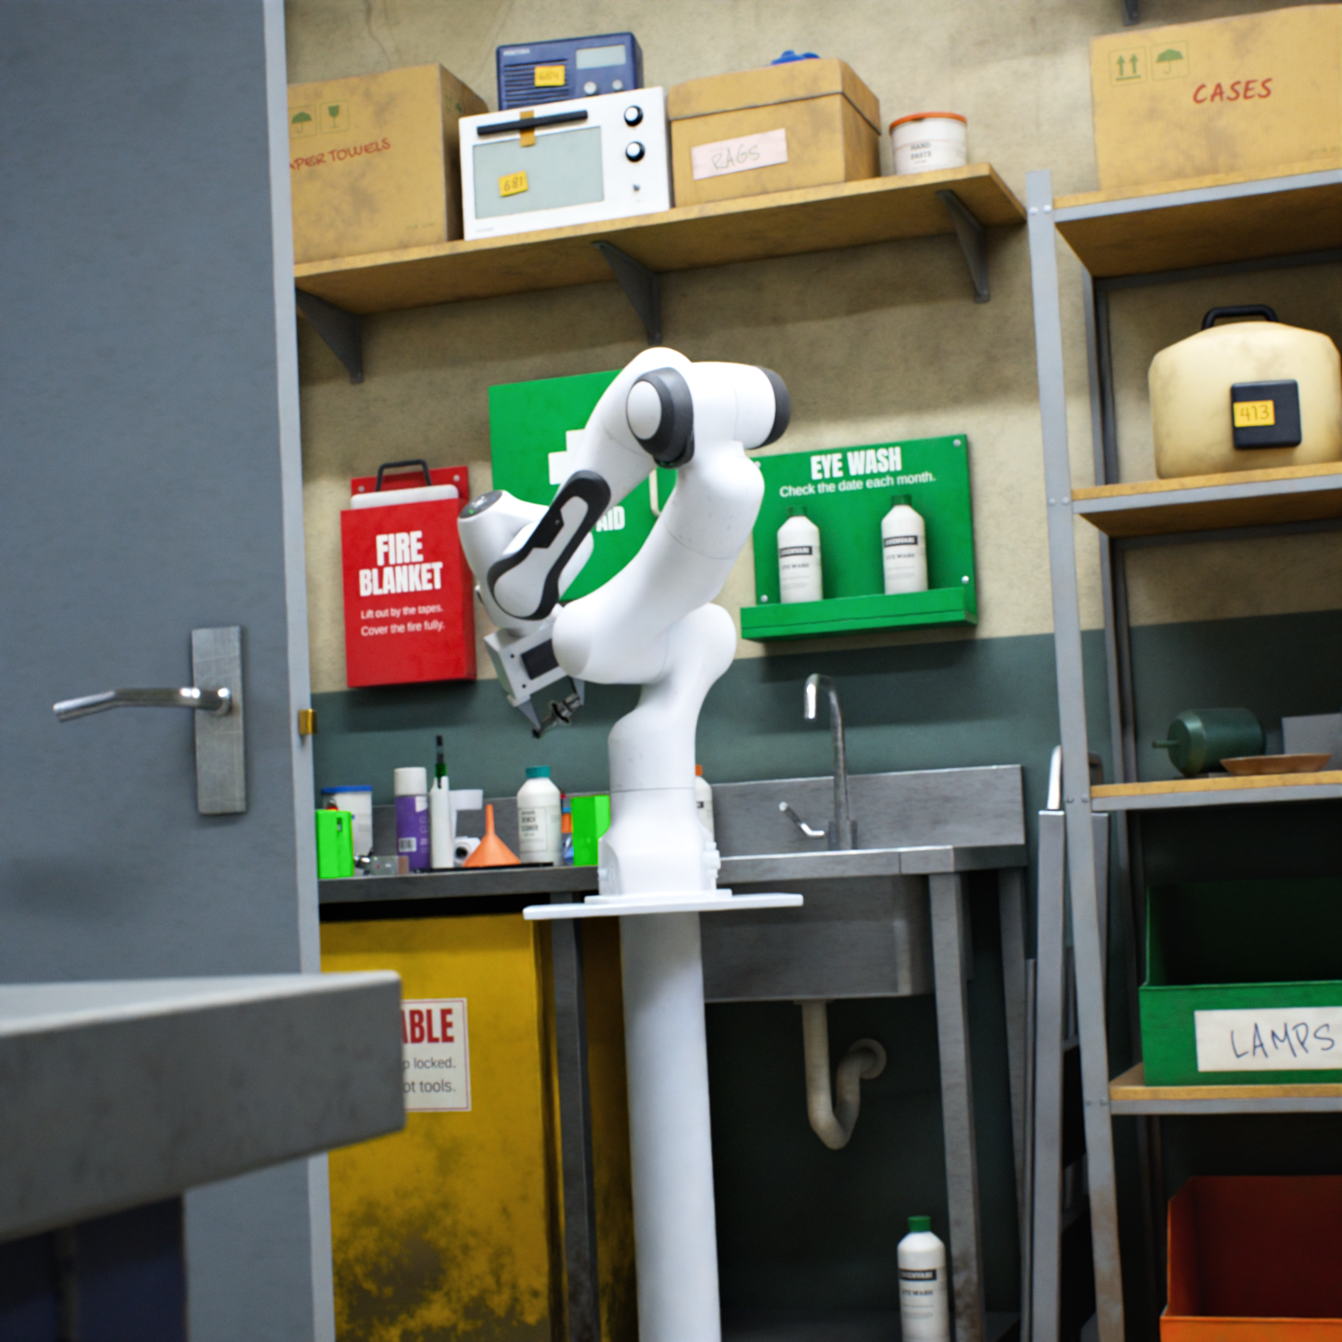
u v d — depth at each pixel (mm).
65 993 419
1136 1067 3426
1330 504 3363
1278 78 3200
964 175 3437
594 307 3935
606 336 3925
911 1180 3676
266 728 1900
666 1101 2954
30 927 1942
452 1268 3387
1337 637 3507
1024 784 3651
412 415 4037
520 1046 3371
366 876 3560
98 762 1936
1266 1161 3500
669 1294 2937
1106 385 3635
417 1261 3406
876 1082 3703
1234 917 3502
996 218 3662
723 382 2853
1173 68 3241
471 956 3404
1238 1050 3104
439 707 3990
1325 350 3186
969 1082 3163
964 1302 3130
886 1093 3697
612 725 3884
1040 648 3654
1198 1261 3493
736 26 3878
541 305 3968
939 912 3170
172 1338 416
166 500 1935
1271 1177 3464
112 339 1956
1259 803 3521
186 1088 370
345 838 3609
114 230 1961
